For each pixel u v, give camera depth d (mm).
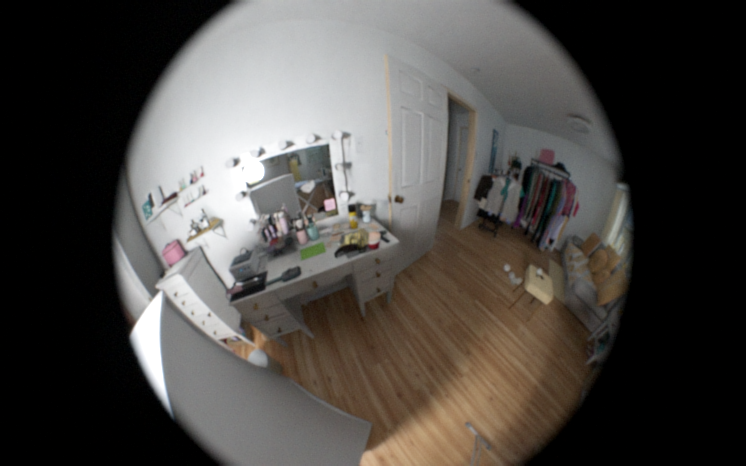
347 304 1368
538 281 740
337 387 717
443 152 1285
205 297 494
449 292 1380
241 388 176
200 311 447
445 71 835
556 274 1050
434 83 810
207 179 472
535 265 1379
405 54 638
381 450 310
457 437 281
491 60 425
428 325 1116
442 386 655
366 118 859
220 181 542
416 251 1736
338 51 484
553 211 1131
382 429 450
